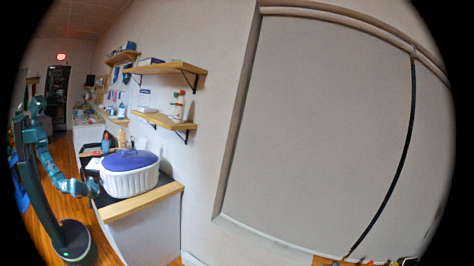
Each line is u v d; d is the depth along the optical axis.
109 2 1.160
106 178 0.561
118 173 0.577
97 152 0.917
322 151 0.614
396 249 0.309
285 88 0.669
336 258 0.558
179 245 1.091
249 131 0.782
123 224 0.567
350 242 0.527
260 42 0.693
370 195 0.488
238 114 0.786
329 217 0.603
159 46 0.973
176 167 0.966
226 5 0.665
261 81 0.722
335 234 0.581
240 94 0.743
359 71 0.476
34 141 0.280
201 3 0.746
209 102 0.781
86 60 2.762
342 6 0.375
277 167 0.728
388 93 0.408
